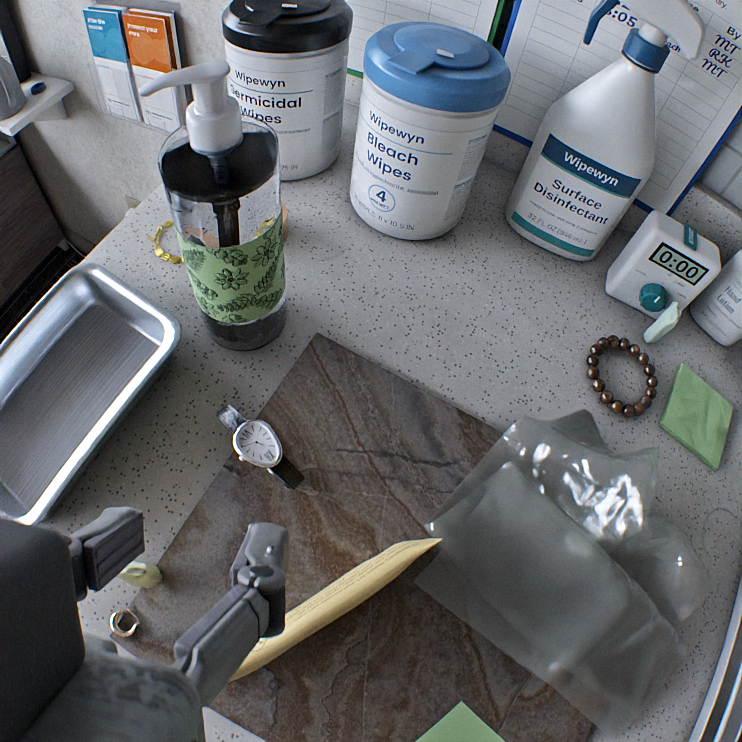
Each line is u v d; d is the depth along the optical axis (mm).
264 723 245
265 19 307
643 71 273
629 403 377
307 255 419
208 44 573
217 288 295
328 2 332
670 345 411
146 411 341
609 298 429
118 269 398
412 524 317
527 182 404
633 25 298
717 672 259
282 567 125
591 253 430
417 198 385
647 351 405
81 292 365
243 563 118
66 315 361
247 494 317
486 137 349
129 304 352
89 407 336
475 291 416
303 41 324
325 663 269
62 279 348
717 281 386
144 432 334
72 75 760
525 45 370
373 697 260
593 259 451
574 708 256
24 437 318
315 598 250
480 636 282
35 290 1426
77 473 304
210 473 325
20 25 689
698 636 282
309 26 317
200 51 590
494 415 363
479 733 249
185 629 270
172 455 328
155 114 704
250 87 365
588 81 314
